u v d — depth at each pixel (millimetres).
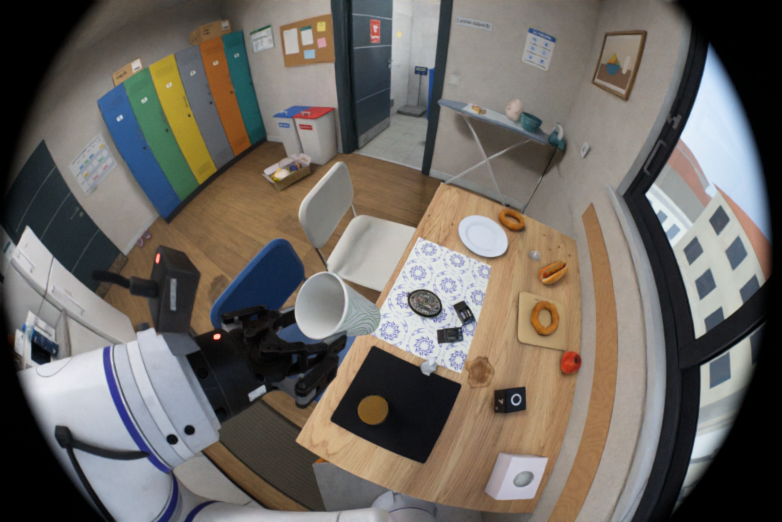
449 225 818
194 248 1653
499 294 650
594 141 741
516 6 673
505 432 406
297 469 779
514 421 421
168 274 78
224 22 1164
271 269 683
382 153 2502
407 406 465
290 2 1097
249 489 633
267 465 763
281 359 170
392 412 456
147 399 57
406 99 3547
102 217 1109
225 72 1621
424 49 2660
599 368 396
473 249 731
